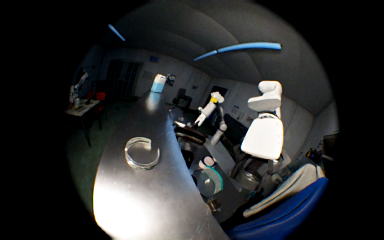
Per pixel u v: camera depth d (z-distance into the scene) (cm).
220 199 28.2
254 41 56.9
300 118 100.6
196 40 121.9
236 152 18.8
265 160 14.3
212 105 61.1
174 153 16.1
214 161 48.9
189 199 8.9
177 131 47.8
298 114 106.1
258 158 16.1
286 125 141.6
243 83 274.2
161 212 5.5
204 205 8.6
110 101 192.9
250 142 16.2
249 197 97.4
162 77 57.7
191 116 465.4
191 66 358.3
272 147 11.3
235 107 303.9
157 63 273.8
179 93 396.4
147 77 291.7
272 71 100.7
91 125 69.1
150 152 13.2
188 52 207.8
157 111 30.0
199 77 417.1
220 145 118.8
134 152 11.0
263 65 105.5
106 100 179.1
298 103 101.2
